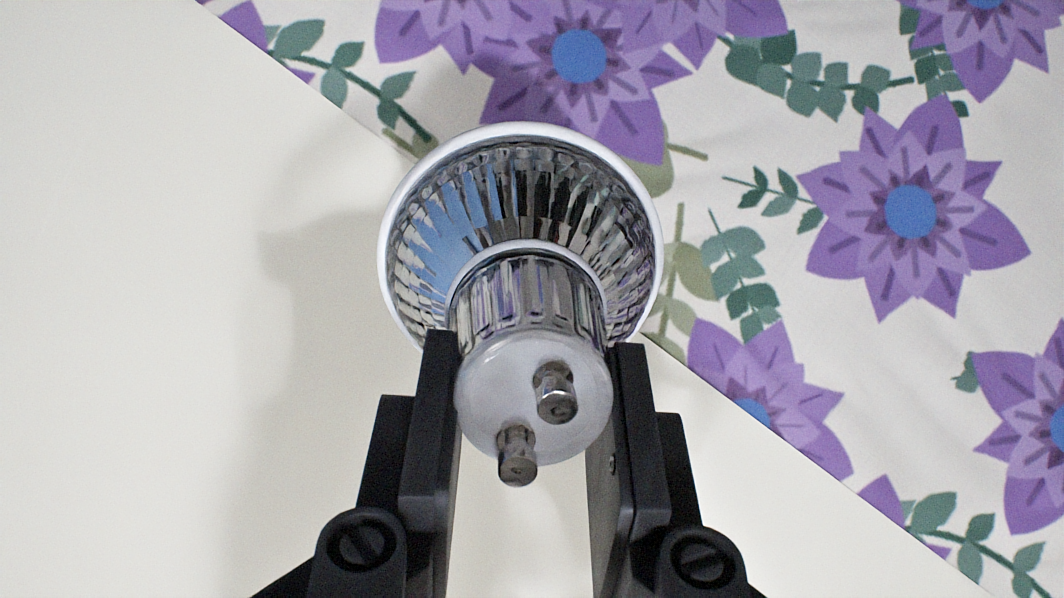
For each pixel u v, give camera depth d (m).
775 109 0.325
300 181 0.307
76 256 0.298
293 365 0.301
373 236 0.307
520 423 0.127
